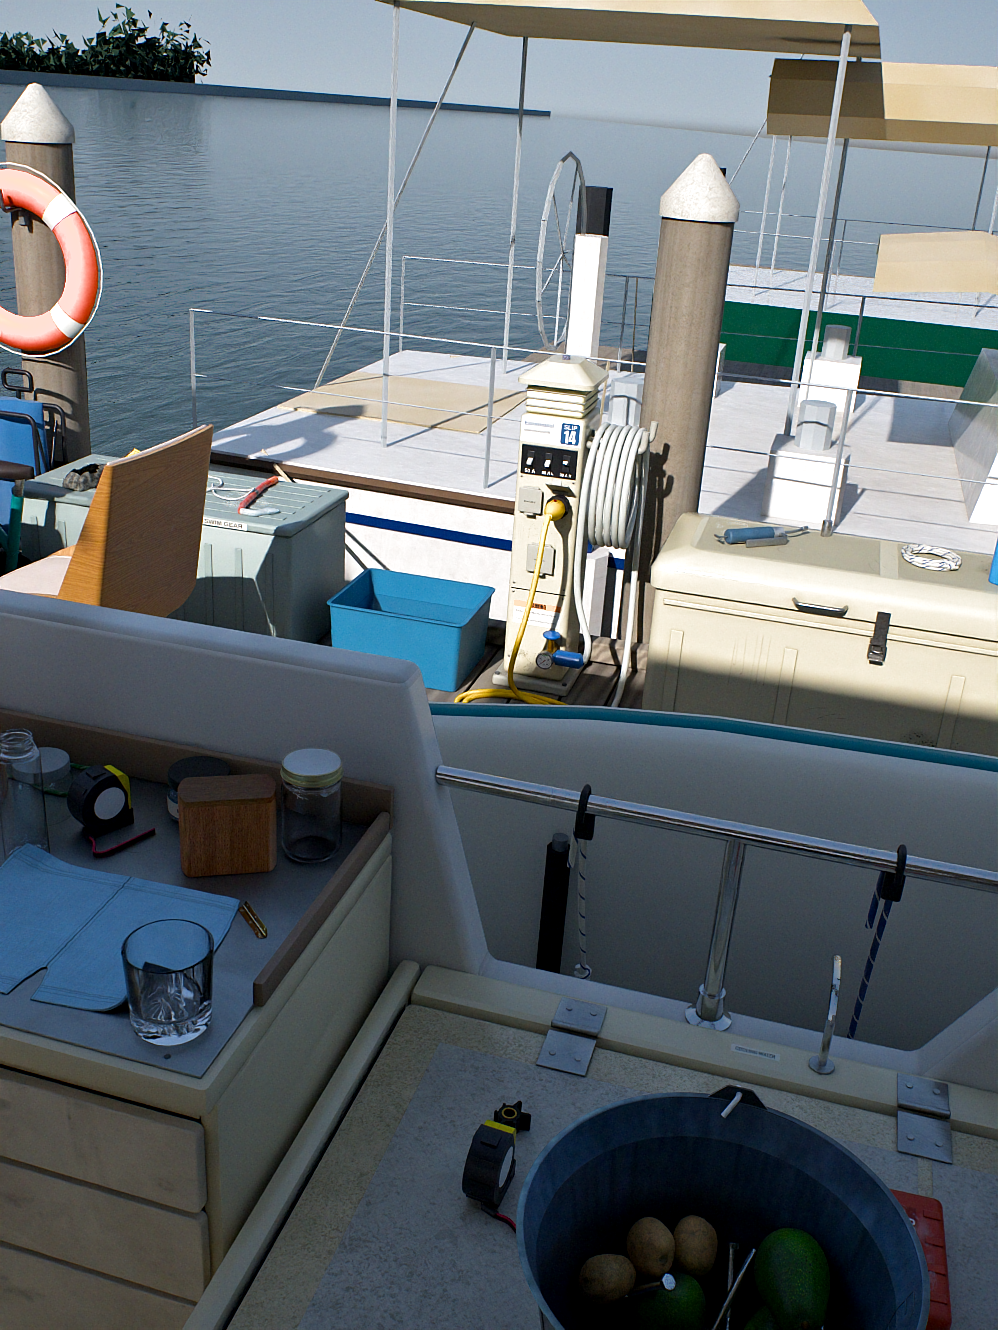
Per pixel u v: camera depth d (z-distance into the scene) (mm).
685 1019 1636
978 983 1998
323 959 1423
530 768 2082
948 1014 2033
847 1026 2093
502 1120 1391
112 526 3035
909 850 1949
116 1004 1240
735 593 3493
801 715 3590
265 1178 1356
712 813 2018
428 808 1596
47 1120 1243
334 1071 1531
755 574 3472
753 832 1514
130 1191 1249
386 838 1590
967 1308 1226
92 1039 1210
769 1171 1132
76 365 4594
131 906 1407
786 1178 1123
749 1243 1153
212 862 1470
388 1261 1236
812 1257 1061
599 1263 1105
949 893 1955
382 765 1589
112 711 1674
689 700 3666
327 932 1421
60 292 4457
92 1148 1241
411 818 1607
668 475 4063
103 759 1674
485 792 1591
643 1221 1130
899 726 3523
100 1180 1255
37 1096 1234
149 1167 1228
